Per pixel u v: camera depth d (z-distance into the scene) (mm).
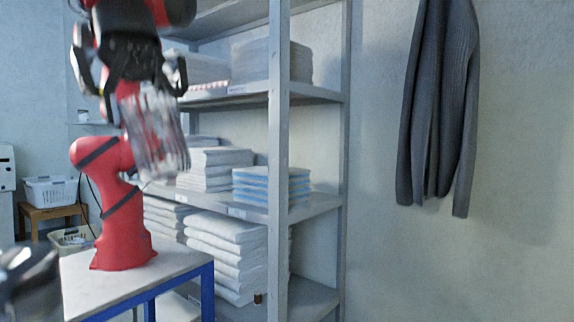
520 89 774
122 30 367
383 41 999
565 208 731
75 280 778
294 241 1291
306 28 1195
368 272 1076
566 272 736
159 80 393
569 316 737
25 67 2993
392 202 1008
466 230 870
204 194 1105
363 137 1064
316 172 1200
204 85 1068
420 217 952
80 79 352
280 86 772
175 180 1313
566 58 716
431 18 794
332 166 1151
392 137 997
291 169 1017
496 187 818
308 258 1247
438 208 916
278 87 773
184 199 1092
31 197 2757
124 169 853
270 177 807
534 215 769
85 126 2926
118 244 839
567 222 730
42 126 3122
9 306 244
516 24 773
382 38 1001
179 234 1262
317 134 1188
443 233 910
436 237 924
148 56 386
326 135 1162
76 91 3049
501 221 815
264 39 871
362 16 1042
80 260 901
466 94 741
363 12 1039
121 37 377
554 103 734
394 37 975
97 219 2839
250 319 956
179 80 412
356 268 1106
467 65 746
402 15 955
